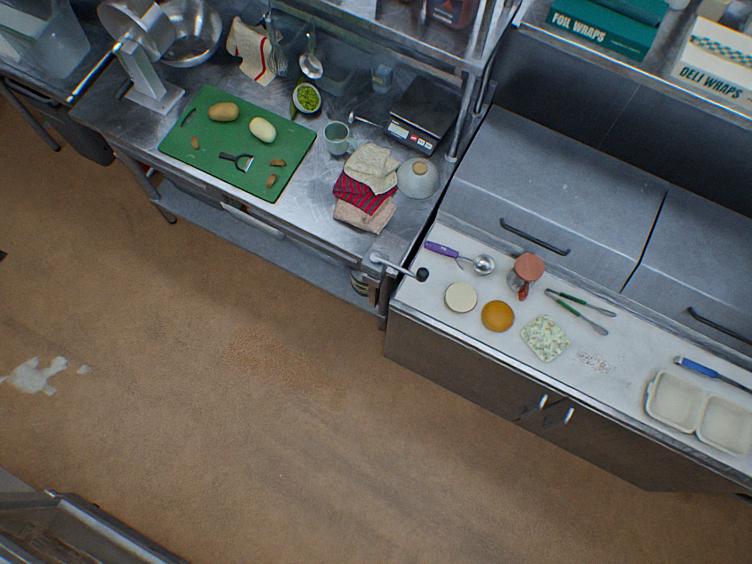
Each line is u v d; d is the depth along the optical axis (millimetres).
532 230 1695
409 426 2489
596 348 1686
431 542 2334
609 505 2396
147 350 2575
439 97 1906
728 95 1265
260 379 2543
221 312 2642
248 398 2514
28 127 2955
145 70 1817
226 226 2515
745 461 1585
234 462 2422
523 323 1707
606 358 1677
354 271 2270
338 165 1885
